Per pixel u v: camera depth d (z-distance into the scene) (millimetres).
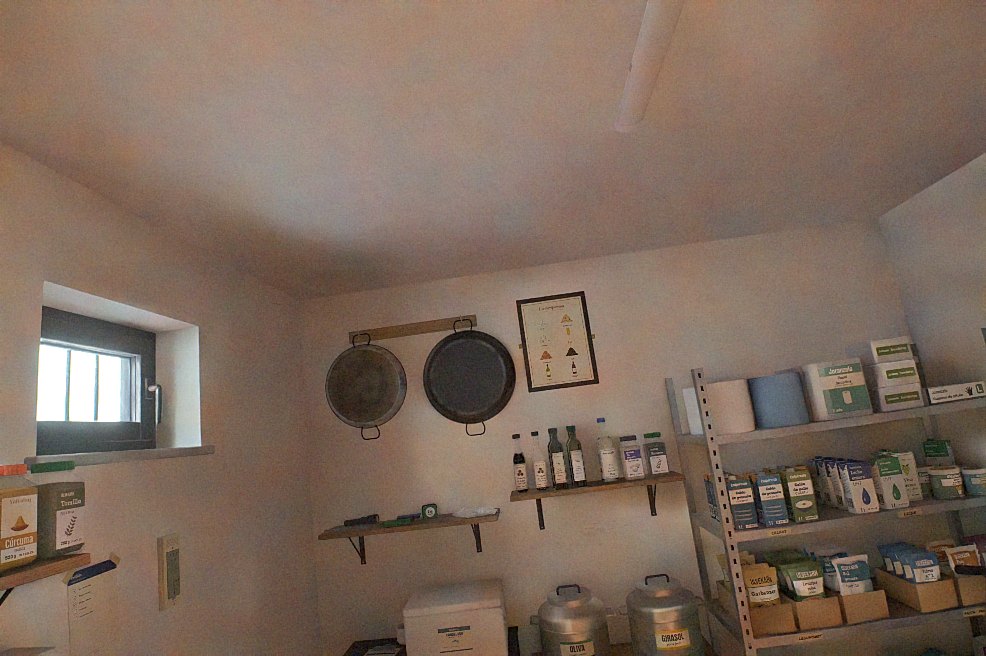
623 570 2275
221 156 1295
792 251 2475
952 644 2097
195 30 897
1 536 844
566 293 2515
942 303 2140
